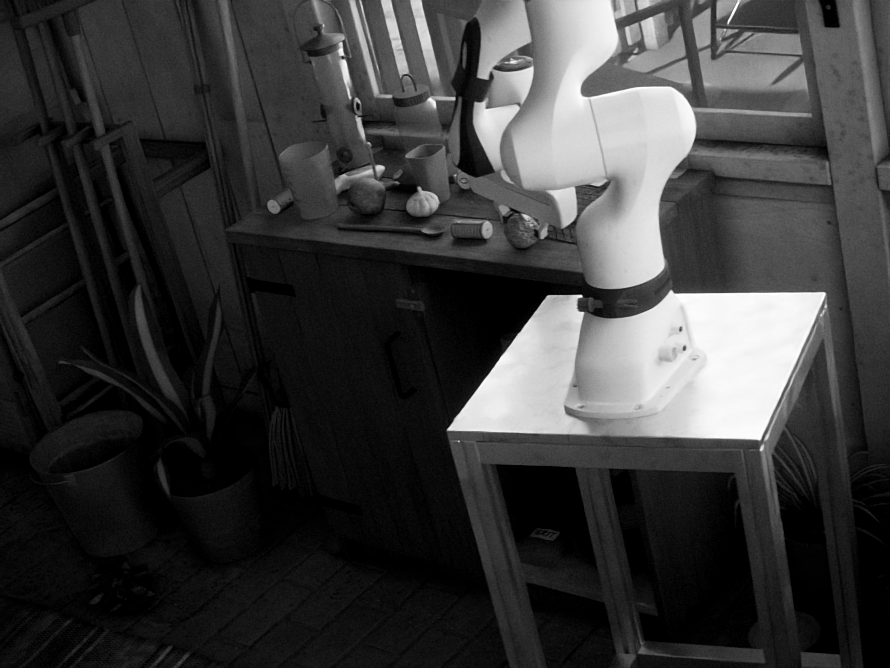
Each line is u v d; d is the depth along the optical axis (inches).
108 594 137.88
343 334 121.23
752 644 111.95
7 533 154.48
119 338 155.46
